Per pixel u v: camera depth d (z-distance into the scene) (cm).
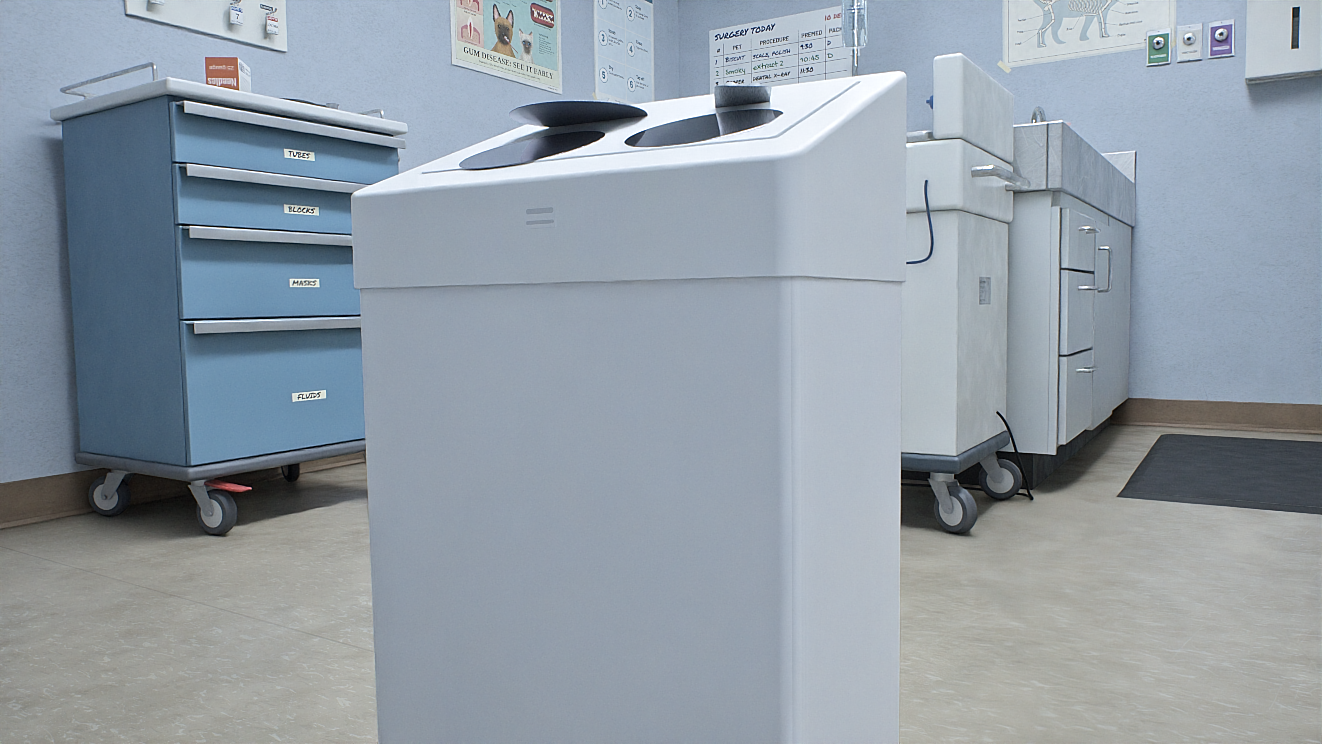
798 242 47.6
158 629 142.6
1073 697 113.4
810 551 50.9
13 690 119.8
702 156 50.4
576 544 54.9
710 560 51.0
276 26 263.2
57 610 152.2
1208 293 338.8
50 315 219.3
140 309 200.4
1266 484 233.2
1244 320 333.3
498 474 57.2
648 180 50.6
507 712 58.3
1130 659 124.9
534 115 67.9
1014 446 218.0
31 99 214.4
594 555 54.4
